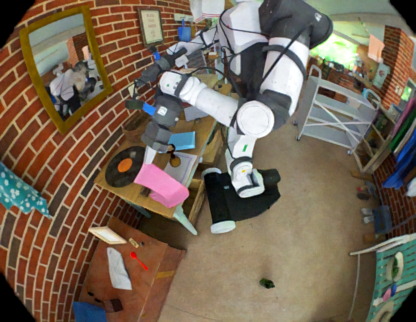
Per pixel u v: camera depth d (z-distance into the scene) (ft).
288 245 3.235
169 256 2.425
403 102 6.087
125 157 2.502
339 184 4.214
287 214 3.860
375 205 3.178
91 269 1.629
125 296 1.413
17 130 0.566
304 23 0.478
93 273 1.581
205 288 2.695
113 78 2.162
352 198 3.709
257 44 0.967
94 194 2.247
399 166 1.697
